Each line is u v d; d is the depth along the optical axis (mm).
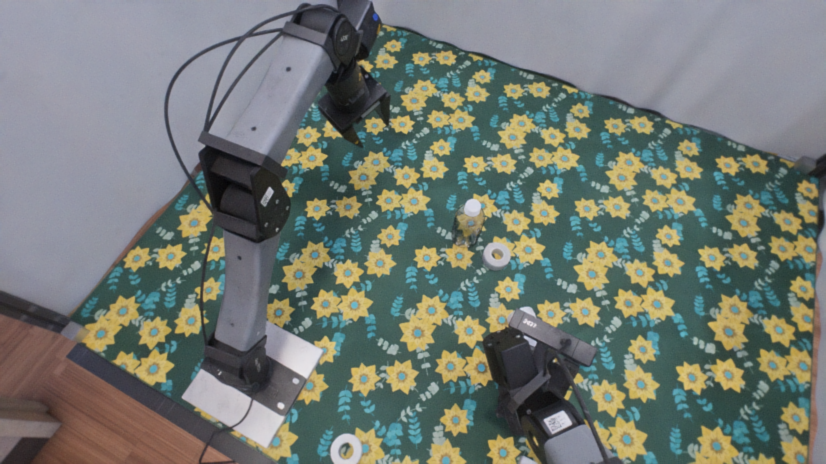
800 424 750
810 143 987
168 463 1374
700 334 824
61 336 1562
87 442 1401
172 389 767
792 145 1003
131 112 783
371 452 723
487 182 987
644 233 928
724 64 921
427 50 1196
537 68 1151
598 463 433
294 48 523
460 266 886
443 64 1170
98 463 1372
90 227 802
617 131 1063
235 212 530
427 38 1323
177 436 1412
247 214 526
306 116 1076
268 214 530
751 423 750
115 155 788
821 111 911
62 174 716
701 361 800
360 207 951
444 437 735
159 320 826
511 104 1103
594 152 1031
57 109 665
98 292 851
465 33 1154
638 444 733
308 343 792
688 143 1048
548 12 1009
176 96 861
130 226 893
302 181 983
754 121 994
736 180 997
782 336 824
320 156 1017
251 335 626
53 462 1372
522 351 556
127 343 804
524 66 1159
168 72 818
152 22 744
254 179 473
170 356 794
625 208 957
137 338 809
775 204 966
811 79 872
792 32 823
